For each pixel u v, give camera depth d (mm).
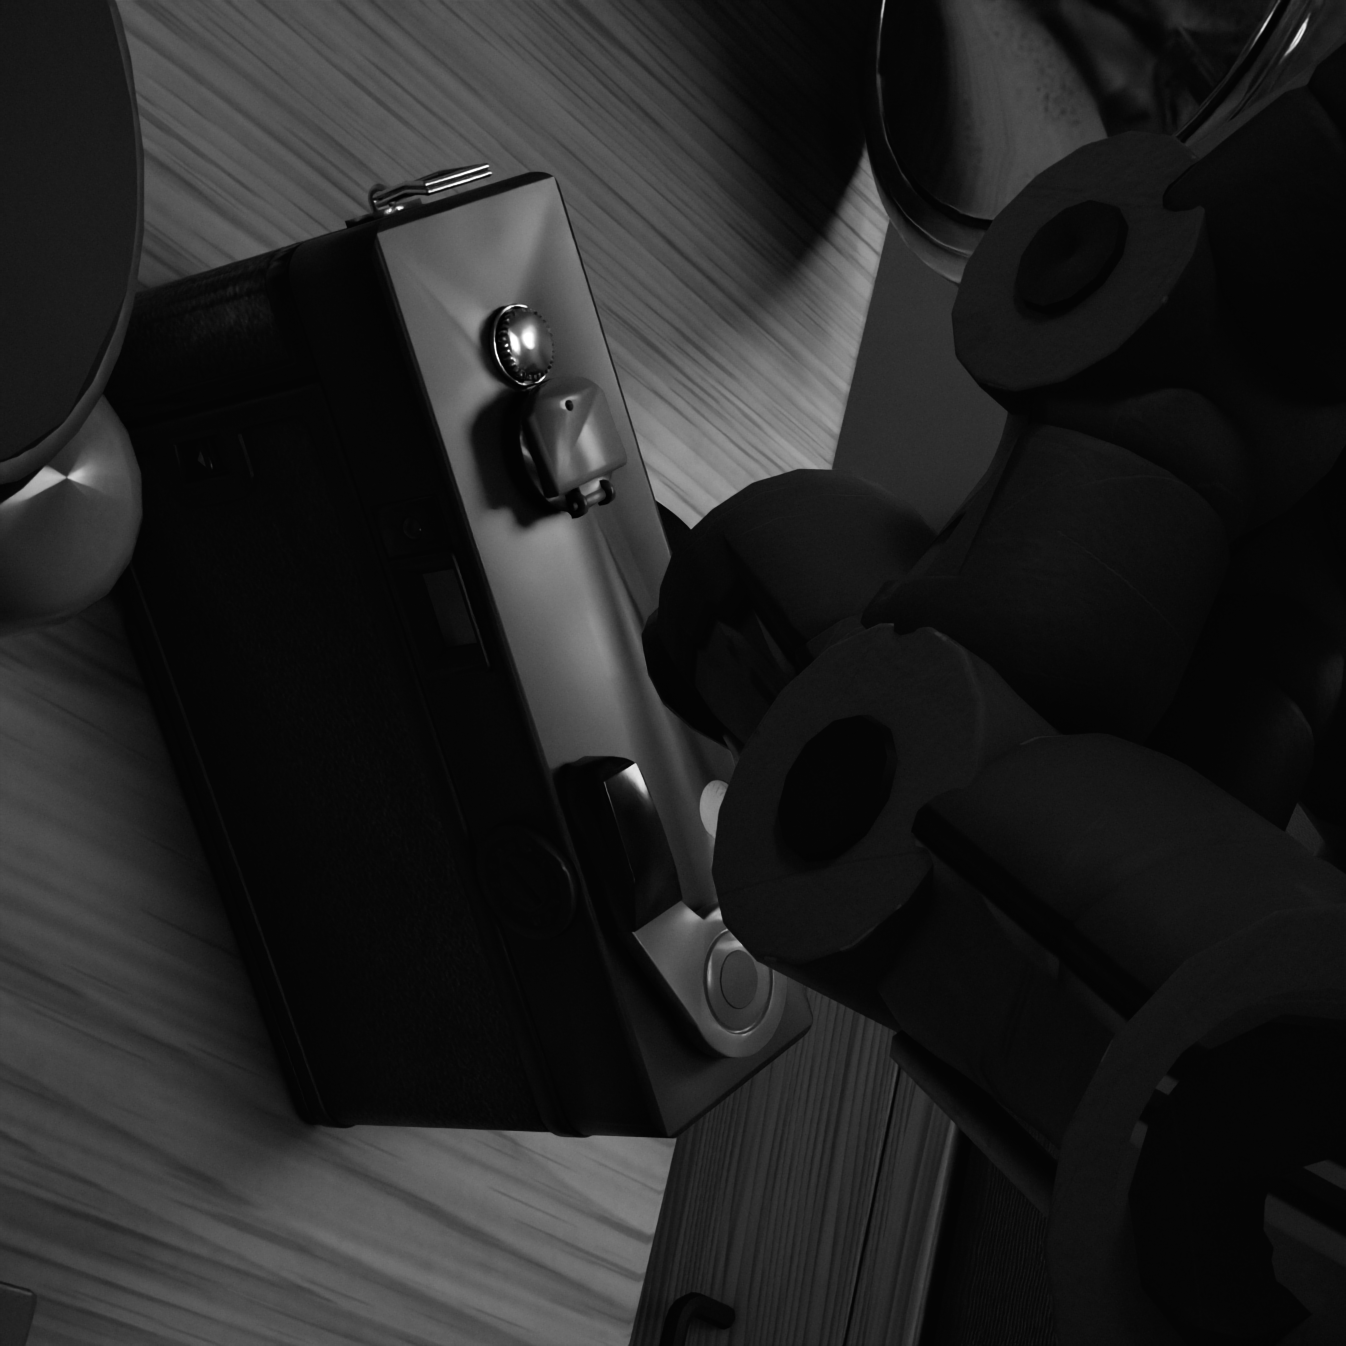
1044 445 124
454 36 380
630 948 294
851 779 122
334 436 290
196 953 331
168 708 326
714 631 141
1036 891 109
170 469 309
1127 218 126
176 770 331
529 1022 306
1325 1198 87
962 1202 1222
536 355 291
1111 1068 99
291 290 287
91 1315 314
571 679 294
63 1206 313
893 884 117
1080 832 110
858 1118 1280
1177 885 105
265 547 304
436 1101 322
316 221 357
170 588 318
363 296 280
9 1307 285
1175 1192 93
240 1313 331
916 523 142
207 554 311
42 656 317
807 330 439
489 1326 364
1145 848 108
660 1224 1334
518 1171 371
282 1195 338
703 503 414
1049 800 113
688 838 307
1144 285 123
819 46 448
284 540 302
